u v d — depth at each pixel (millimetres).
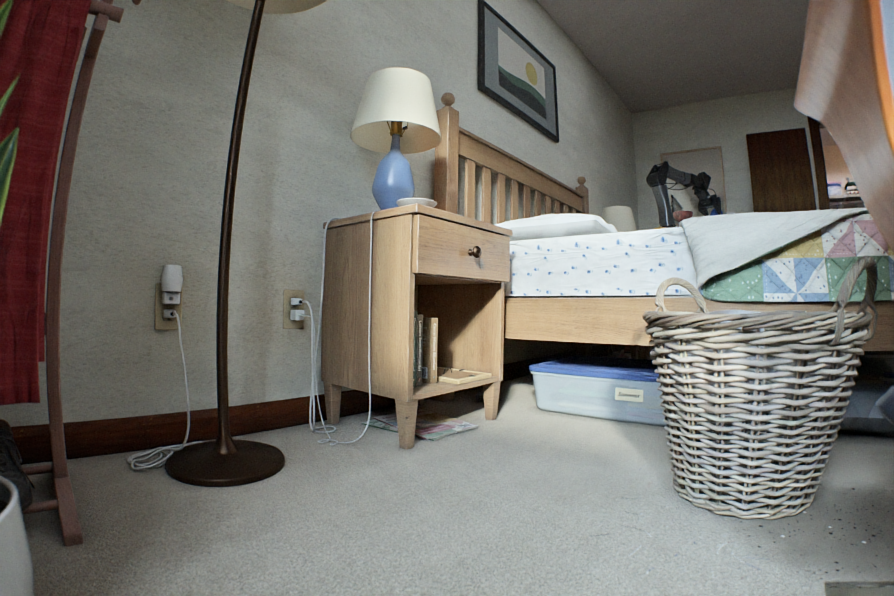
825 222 889
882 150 264
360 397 1406
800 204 3146
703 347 639
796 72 2981
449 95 1707
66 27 461
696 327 651
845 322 521
